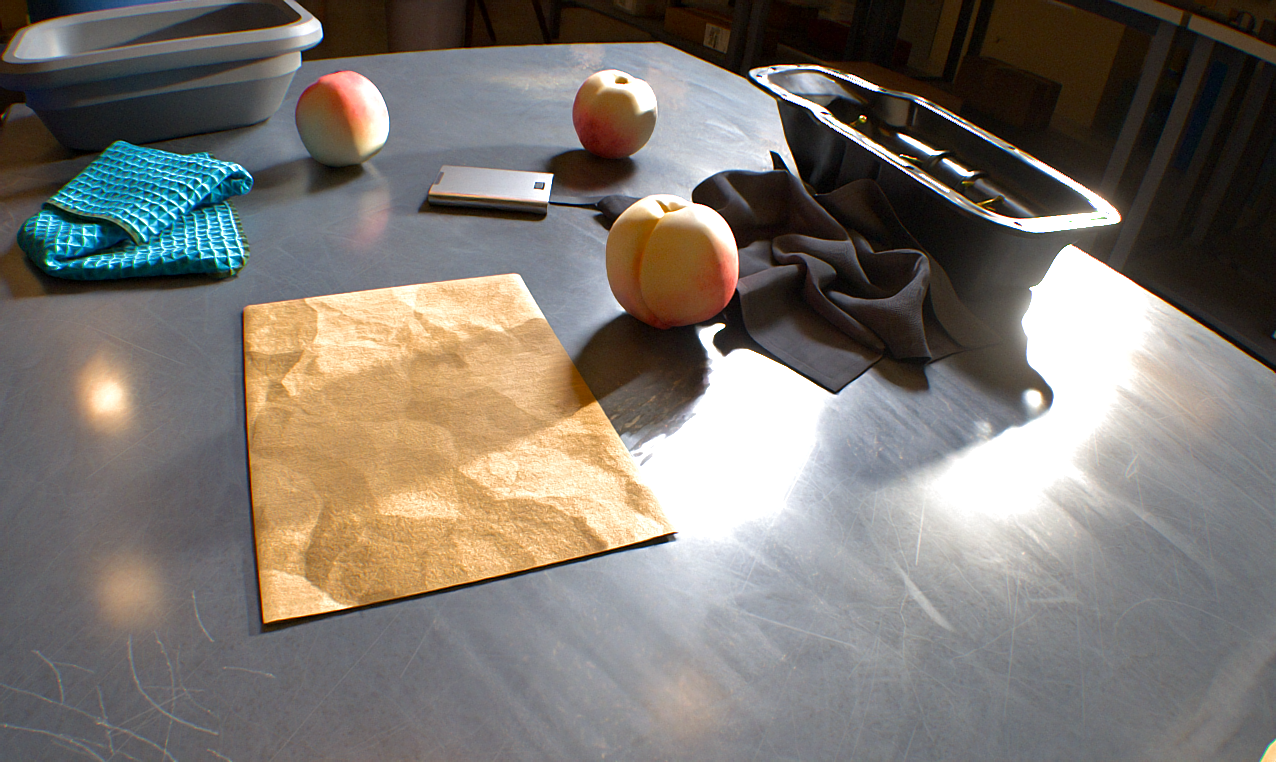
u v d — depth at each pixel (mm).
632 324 469
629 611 300
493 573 305
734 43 2738
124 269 436
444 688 261
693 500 355
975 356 494
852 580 326
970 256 532
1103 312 584
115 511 299
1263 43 1294
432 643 276
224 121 650
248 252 467
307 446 347
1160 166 1610
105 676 238
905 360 477
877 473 386
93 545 282
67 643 245
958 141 681
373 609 284
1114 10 2113
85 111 559
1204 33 1396
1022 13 4311
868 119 721
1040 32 4252
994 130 2777
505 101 805
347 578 292
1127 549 359
